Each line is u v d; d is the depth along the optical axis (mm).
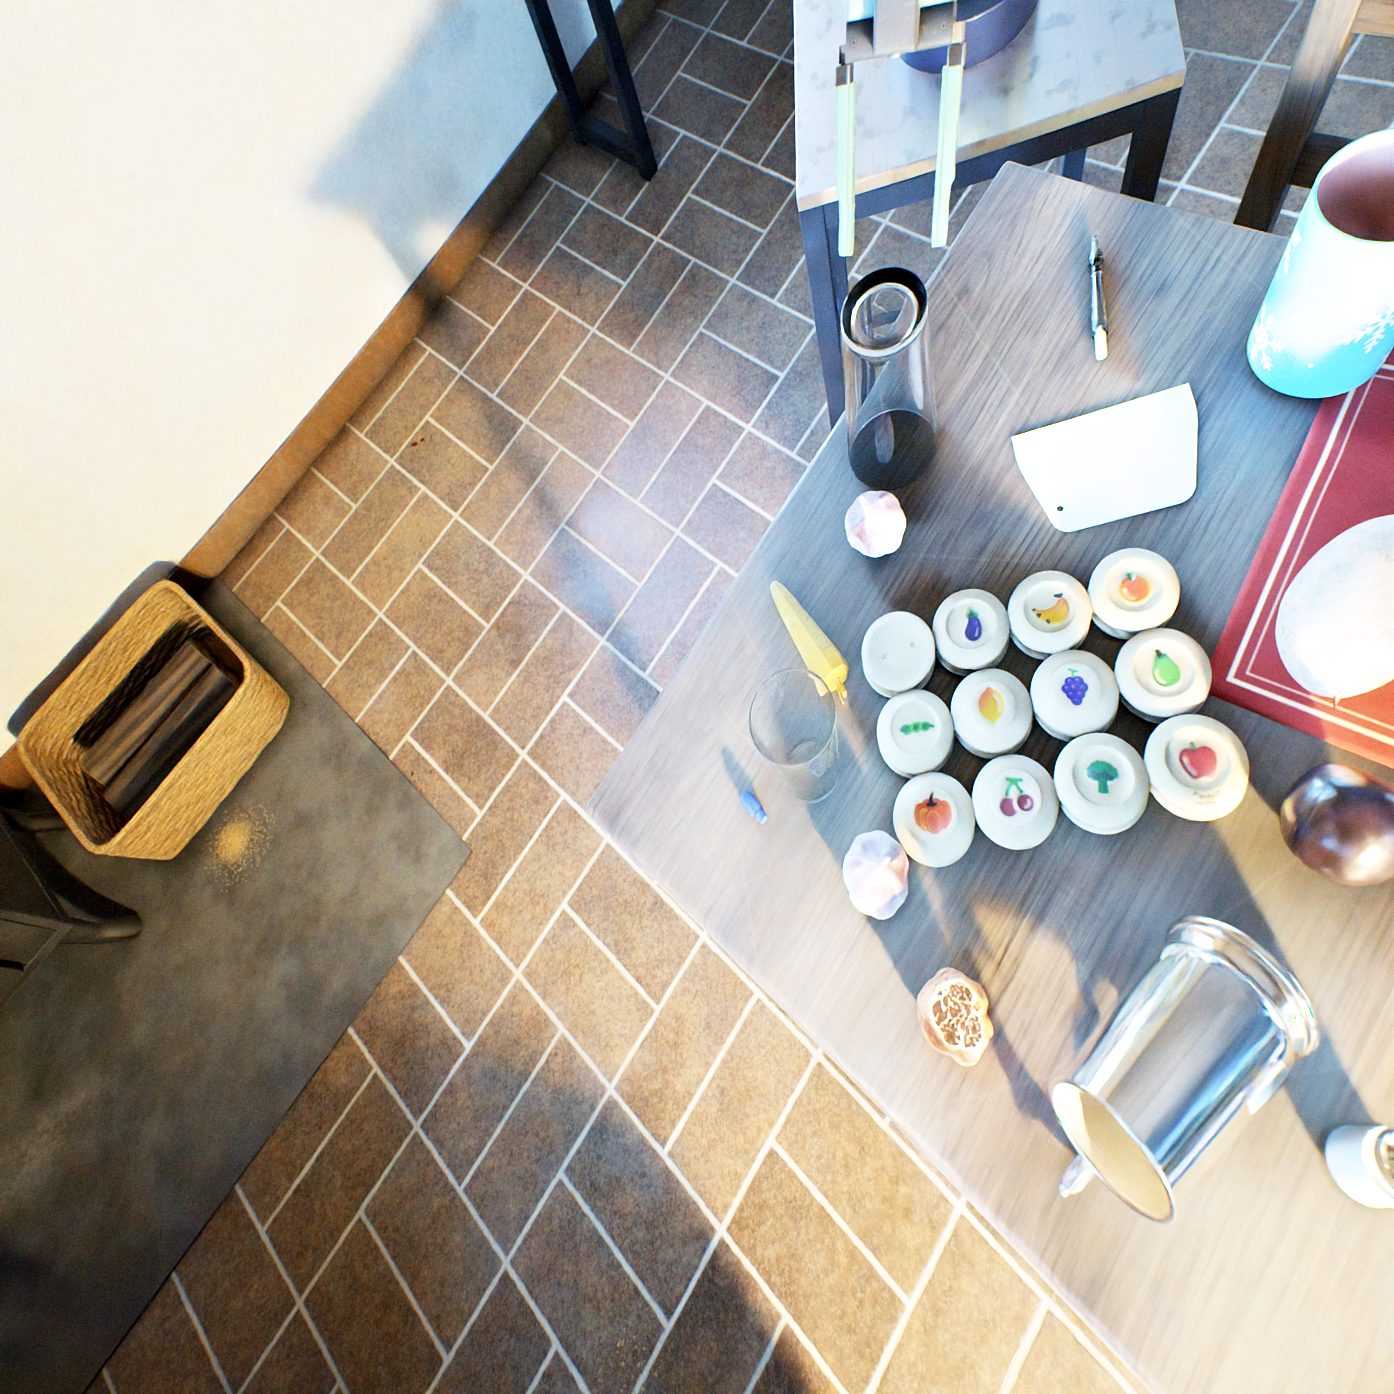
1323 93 923
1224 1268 562
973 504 793
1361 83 1732
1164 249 831
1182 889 637
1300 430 735
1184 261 821
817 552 821
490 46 2134
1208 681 668
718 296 2025
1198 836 646
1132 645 691
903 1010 656
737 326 1977
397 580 1987
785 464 1804
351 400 2202
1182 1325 558
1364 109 1711
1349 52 1763
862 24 655
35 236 1661
